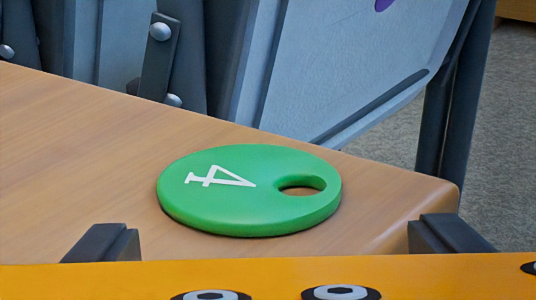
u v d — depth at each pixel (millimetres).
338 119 741
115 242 149
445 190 270
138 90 546
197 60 522
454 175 951
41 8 620
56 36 631
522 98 1815
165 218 264
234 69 539
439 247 134
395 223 255
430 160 959
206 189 266
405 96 831
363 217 259
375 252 245
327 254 244
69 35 652
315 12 591
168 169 278
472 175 1564
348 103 731
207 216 253
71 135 315
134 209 270
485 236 1401
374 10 659
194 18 505
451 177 953
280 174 271
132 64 733
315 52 626
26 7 608
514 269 78
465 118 907
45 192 282
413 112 1789
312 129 708
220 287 76
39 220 268
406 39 745
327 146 751
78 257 135
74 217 268
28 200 278
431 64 834
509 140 1665
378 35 691
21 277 84
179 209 258
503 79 1899
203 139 307
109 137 312
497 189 1519
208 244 251
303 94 652
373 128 1739
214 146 302
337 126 745
